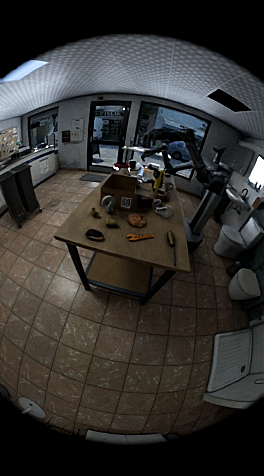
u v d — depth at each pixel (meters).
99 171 3.316
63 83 0.704
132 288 1.061
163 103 1.672
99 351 0.814
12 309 0.814
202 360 0.769
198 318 1.123
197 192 3.175
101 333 0.938
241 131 1.404
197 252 1.800
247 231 1.500
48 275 1.207
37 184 2.465
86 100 1.732
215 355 0.757
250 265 1.430
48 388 0.370
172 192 1.103
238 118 0.922
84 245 0.565
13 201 1.254
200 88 0.640
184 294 1.320
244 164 1.572
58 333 0.838
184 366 0.744
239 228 1.891
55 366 0.593
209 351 0.836
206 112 1.502
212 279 1.499
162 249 0.618
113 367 0.722
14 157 1.633
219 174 0.770
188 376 0.651
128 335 0.962
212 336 0.962
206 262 1.691
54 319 0.919
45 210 1.914
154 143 0.452
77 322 0.961
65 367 0.619
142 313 1.130
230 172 0.960
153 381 0.638
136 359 0.803
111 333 0.954
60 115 2.010
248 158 1.439
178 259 0.590
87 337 0.885
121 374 0.679
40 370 0.497
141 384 0.613
